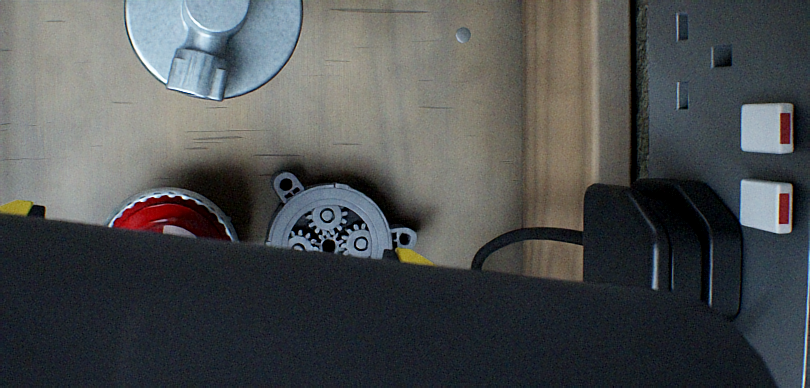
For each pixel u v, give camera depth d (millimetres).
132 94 411
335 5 431
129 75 410
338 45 432
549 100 420
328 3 430
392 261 55
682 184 265
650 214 250
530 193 447
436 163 448
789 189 222
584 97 383
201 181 421
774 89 233
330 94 433
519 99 456
